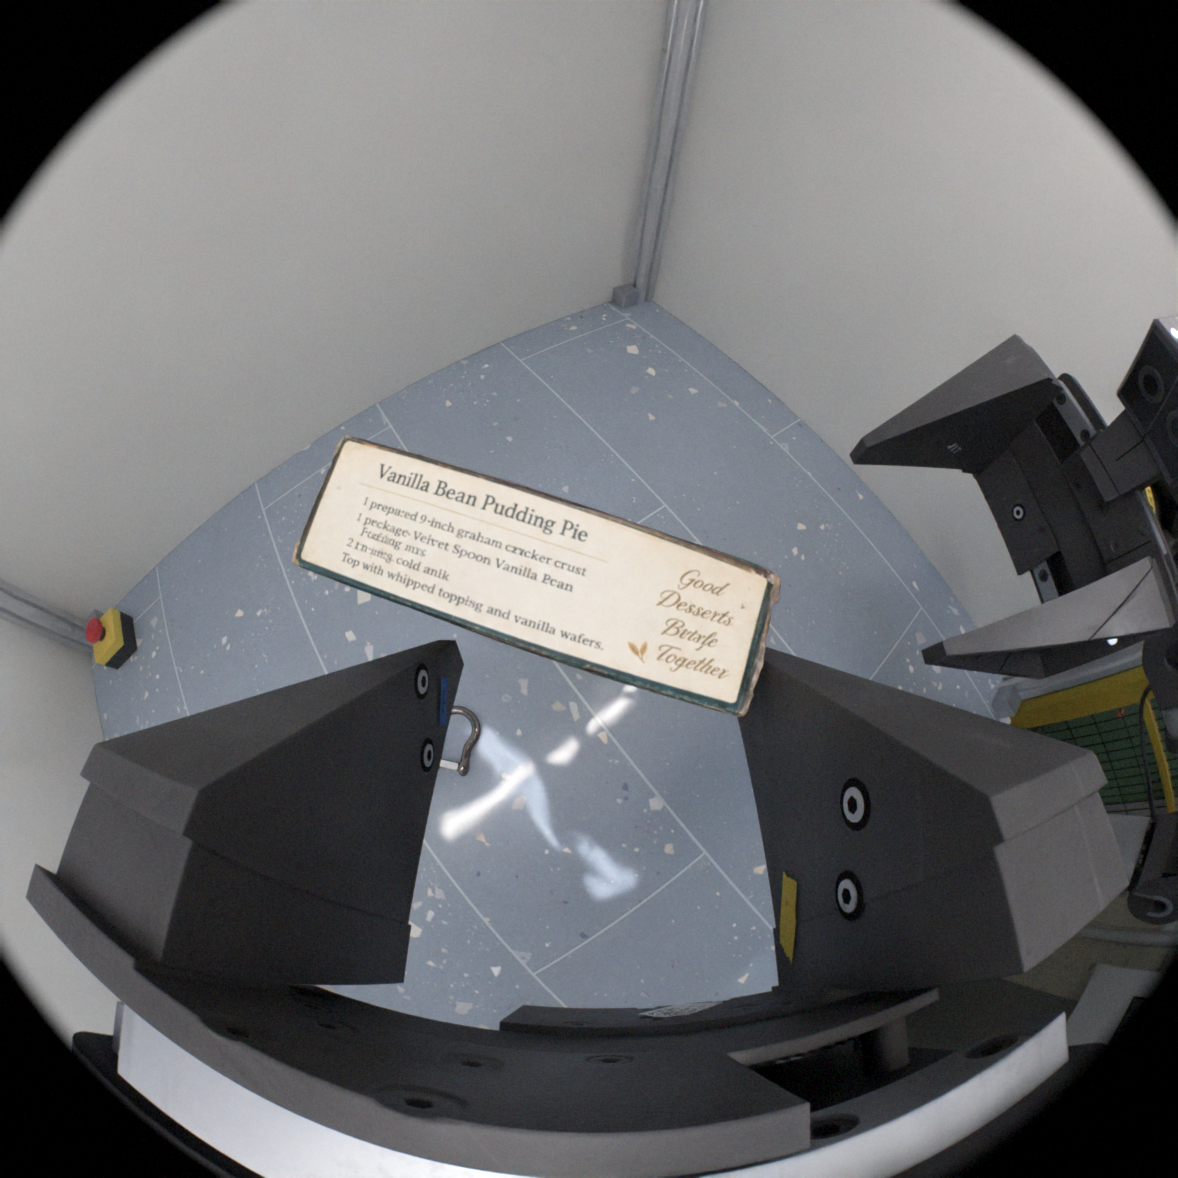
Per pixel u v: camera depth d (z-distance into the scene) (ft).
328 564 0.276
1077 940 1.682
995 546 1.475
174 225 0.646
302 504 1.785
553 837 1.368
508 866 1.317
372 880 0.193
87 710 1.198
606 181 1.606
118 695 1.339
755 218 1.517
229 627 1.542
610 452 1.966
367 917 0.180
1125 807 1.666
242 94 0.419
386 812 0.225
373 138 0.876
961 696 1.622
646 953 1.213
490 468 1.897
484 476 0.291
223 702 1.421
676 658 0.292
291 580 1.645
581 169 1.477
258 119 0.542
